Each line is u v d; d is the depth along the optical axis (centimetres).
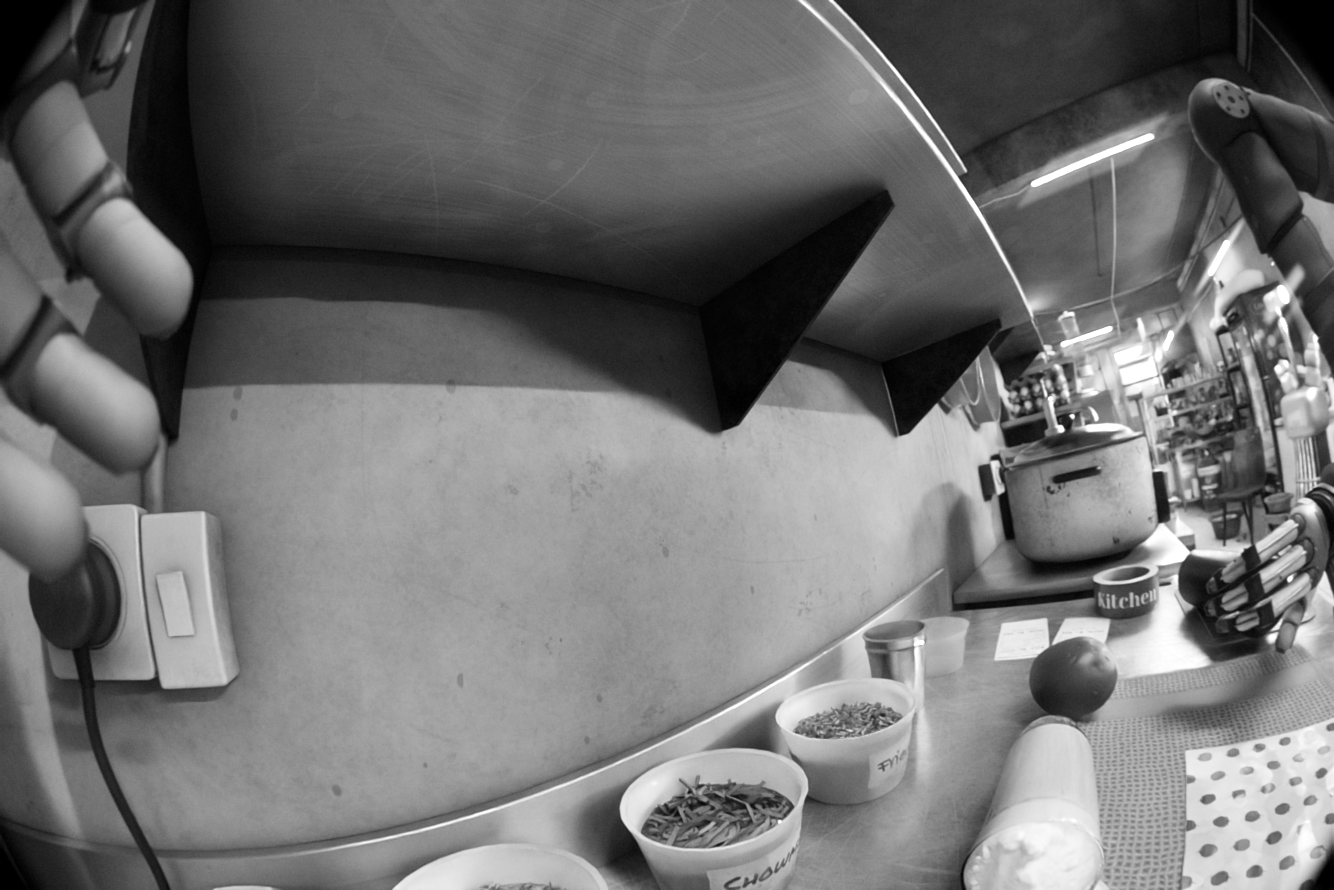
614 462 34.5
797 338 35.2
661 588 34.8
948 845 19.0
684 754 31.0
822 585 47.9
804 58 16.4
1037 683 28.4
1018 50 140.0
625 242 31.5
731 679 37.2
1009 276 41.5
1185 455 320.7
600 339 36.0
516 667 26.5
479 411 28.6
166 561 12.6
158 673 11.0
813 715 35.2
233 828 12.4
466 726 23.6
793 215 30.5
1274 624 14.0
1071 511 59.8
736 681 37.5
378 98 14.1
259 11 6.4
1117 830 12.0
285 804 15.2
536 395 31.5
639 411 37.0
